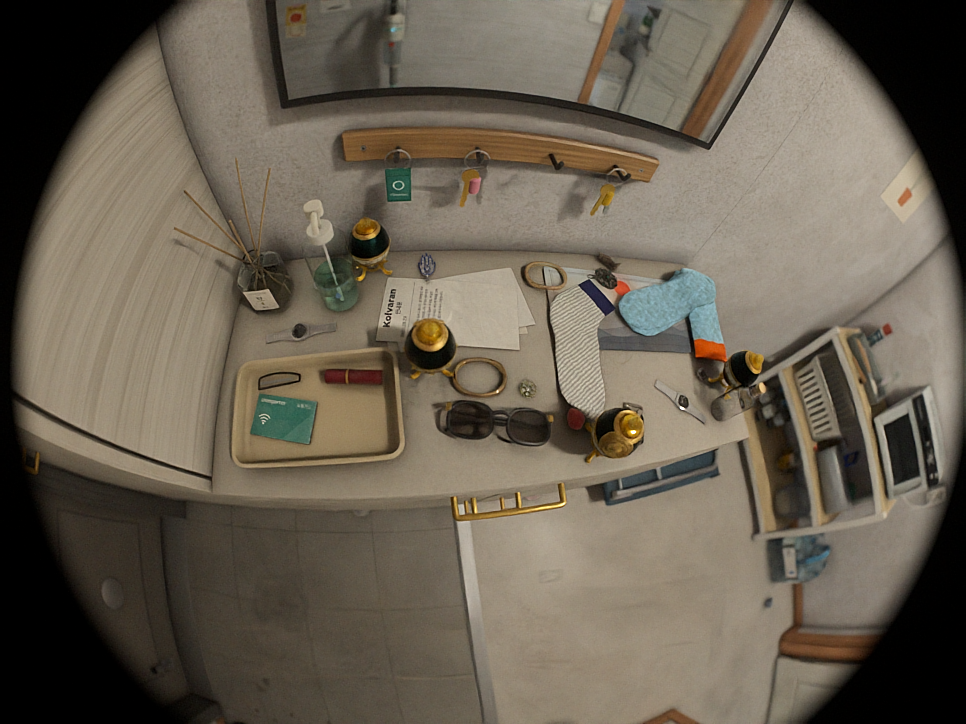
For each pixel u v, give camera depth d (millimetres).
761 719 713
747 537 1249
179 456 263
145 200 190
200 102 202
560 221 488
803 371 1086
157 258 229
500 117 322
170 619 694
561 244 537
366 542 1074
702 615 1067
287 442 359
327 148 320
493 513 454
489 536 1153
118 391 177
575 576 1120
